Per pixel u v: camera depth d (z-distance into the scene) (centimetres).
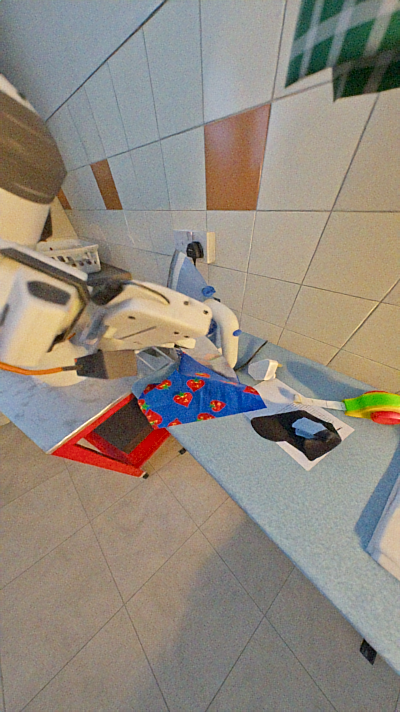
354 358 44.6
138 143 49.1
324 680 54.4
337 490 25.8
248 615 63.3
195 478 95.0
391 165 24.8
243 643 59.3
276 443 31.0
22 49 56.8
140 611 64.4
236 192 40.0
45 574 71.3
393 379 41.4
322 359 51.0
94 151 62.5
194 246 51.3
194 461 101.3
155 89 38.6
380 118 23.3
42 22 46.8
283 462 28.8
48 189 15.7
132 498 89.2
